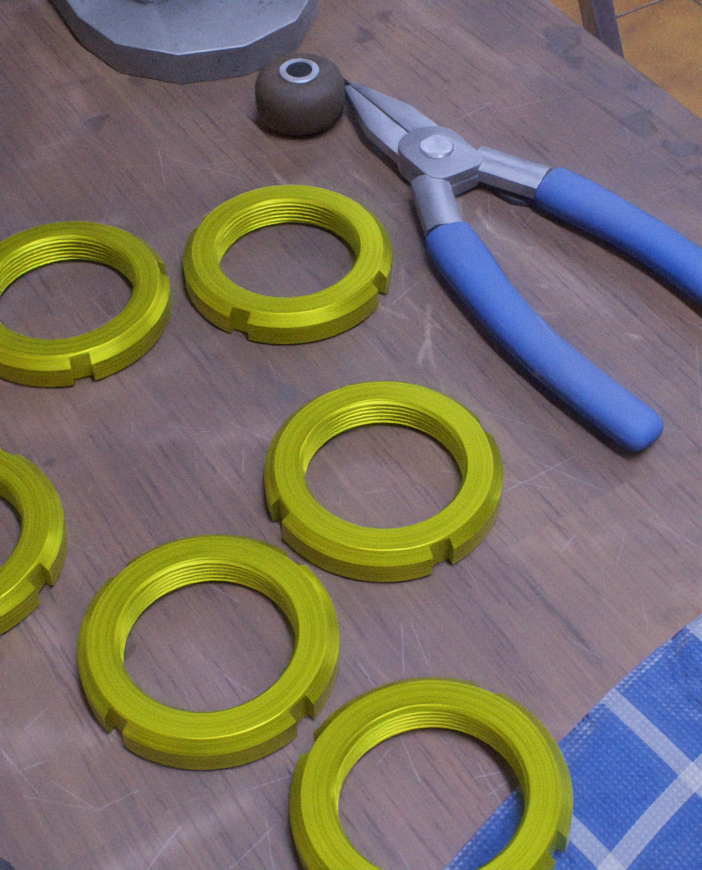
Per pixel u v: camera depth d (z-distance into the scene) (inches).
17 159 17.66
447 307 16.01
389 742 12.56
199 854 11.88
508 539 13.97
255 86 17.79
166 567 13.28
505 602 13.50
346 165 17.59
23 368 15.01
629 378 15.34
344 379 15.31
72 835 11.98
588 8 58.16
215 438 14.78
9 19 19.63
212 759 12.22
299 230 16.82
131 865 11.81
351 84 18.14
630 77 18.80
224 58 18.49
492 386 15.26
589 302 16.08
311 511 13.70
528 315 15.32
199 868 11.80
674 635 13.23
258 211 16.61
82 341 15.12
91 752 12.48
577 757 12.42
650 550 13.89
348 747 12.12
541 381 15.06
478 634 13.28
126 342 15.21
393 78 18.75
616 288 16.23
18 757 12.44
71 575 13.68
